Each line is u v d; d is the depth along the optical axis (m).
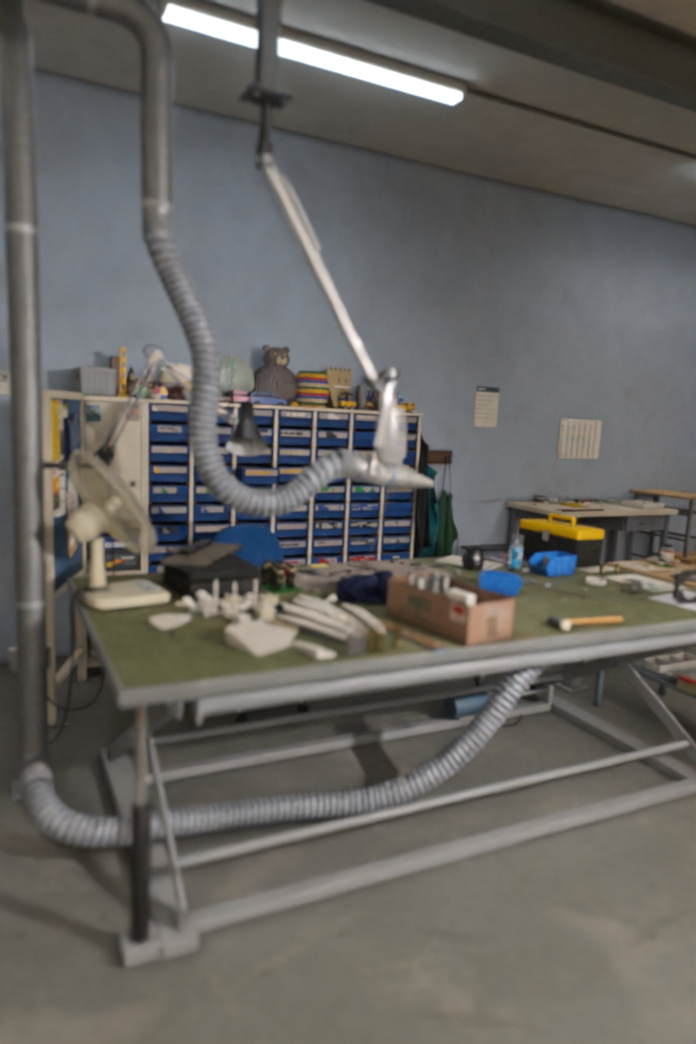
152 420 4.259
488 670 2.385
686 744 3.119
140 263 4.104
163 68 2.255
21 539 2.495
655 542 6.398
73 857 2.395
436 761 2.688
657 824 2.765
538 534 3.746
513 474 5.560
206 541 3.067
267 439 4.210
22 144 2.300
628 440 6.046
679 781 3.023
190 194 4.164
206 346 2.314
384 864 2.363
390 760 3.167
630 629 2.560
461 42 3.255
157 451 3.912
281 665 2.010
